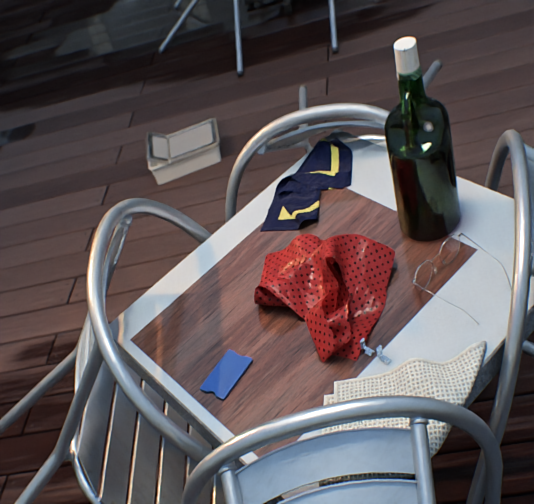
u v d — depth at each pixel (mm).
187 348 1583
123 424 1767
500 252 1520
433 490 1200
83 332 1685
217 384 1485
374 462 1225
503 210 1599
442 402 1241
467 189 1675
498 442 1426
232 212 1969
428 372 1338
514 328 1337
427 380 1326
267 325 1563
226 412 1438
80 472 1629
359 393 1373
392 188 1750
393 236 1638
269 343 1527
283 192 1844
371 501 1206
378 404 1214
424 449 1214
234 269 1712
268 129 1875
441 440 1275
